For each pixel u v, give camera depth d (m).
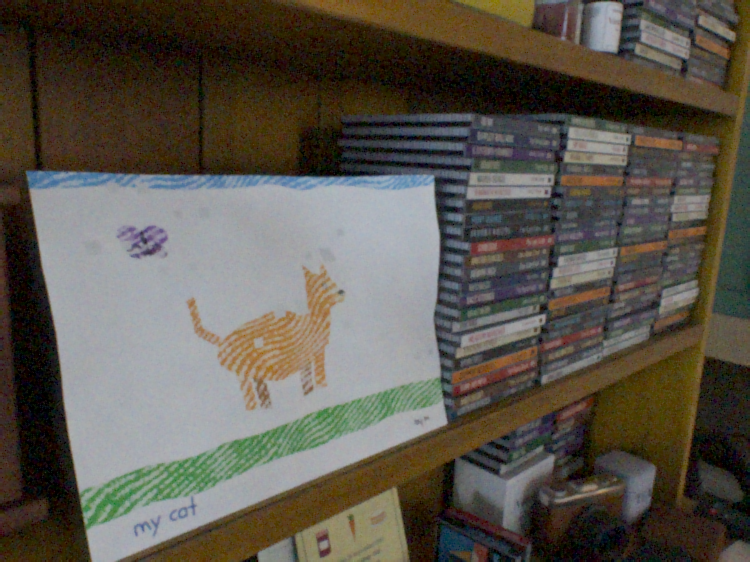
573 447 0.944
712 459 2.567
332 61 0.507
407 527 0.826
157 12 0.353
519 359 0.550
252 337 0.373
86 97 0.456
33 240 0.449
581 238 0.593
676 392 0.890
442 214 0.474
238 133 0.548
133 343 0.330
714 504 0.903
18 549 0.314
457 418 0.500
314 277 0.411
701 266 0.848
